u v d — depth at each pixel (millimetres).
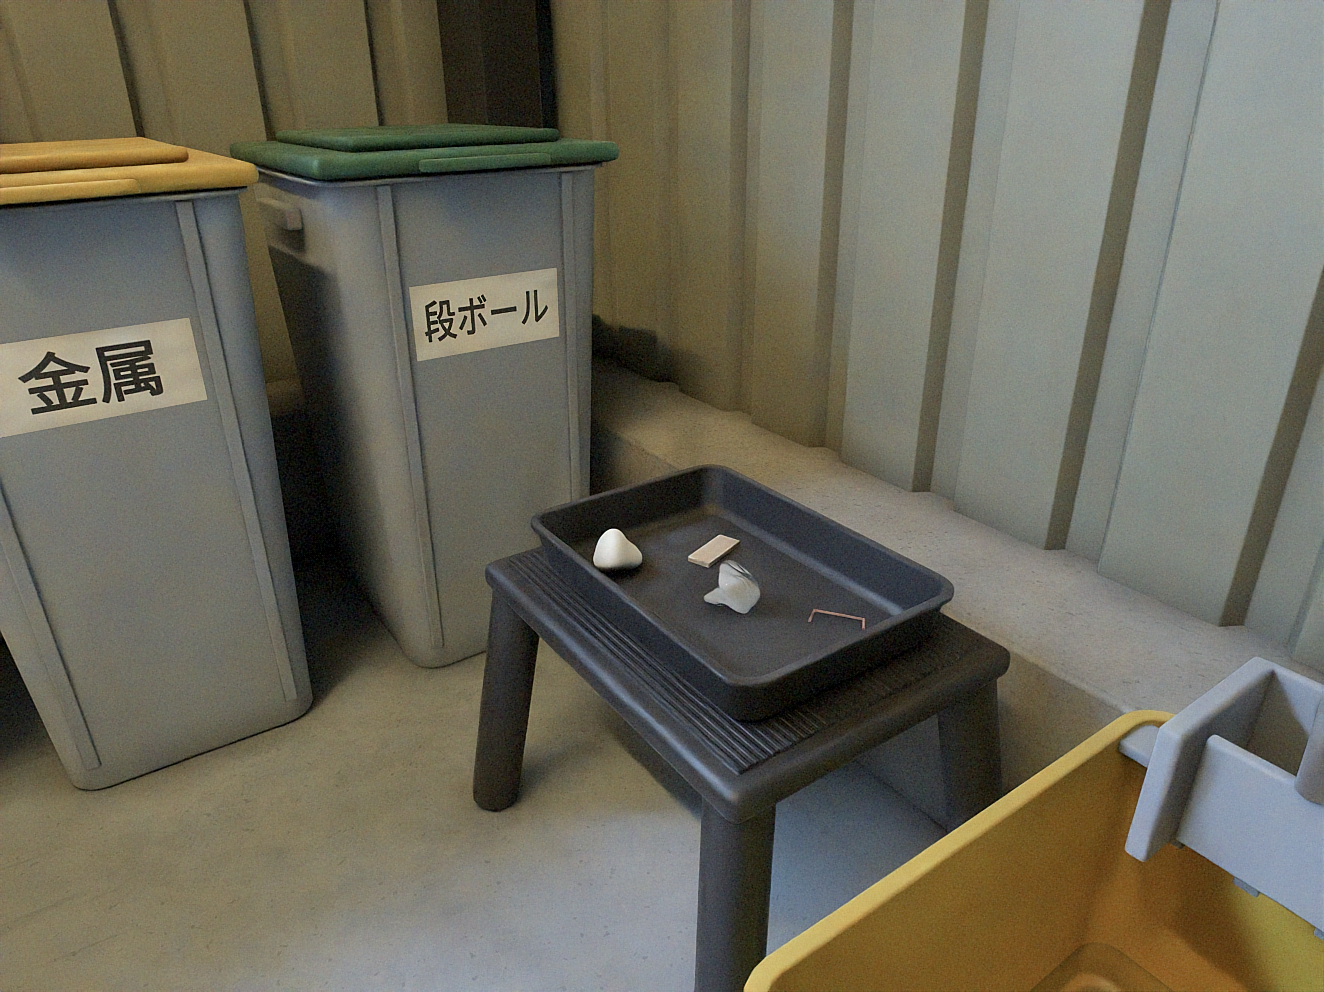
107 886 714
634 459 1042
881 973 434
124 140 819
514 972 643
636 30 1079
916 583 597
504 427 912
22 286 634
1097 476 739
